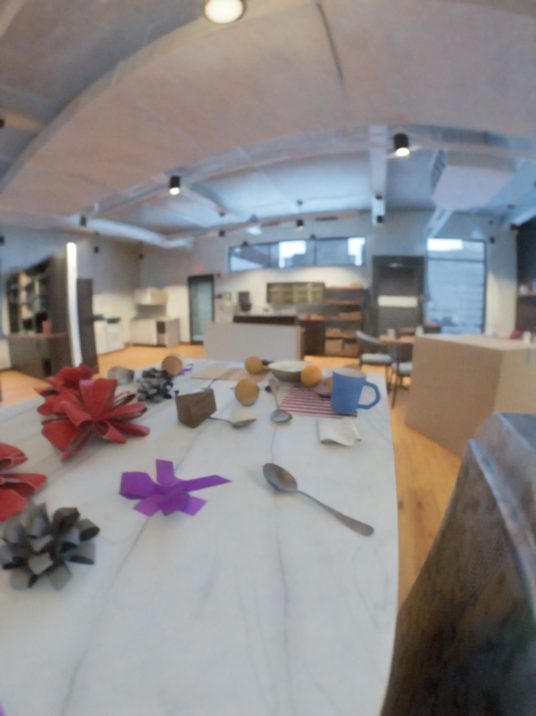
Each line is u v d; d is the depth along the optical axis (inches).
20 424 20.95
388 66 41.40
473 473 15.49
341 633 6.37
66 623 5.16
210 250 285.61
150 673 4.31
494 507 11.11
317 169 148.81
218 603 7.76
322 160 137.10
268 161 94.21
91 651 4.42
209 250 286.07
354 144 82.65
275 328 72.60
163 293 310.70
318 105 62.71
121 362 218.50
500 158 69.09
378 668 4.68
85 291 160.74
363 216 222.72
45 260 134.67
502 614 5.92
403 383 153.56
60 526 8.94
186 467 17.46
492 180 79.86
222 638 6.24
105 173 93.90
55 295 138.94
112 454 18.22
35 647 3.43
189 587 8.37
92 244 254.50
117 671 3.99
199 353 263.96
